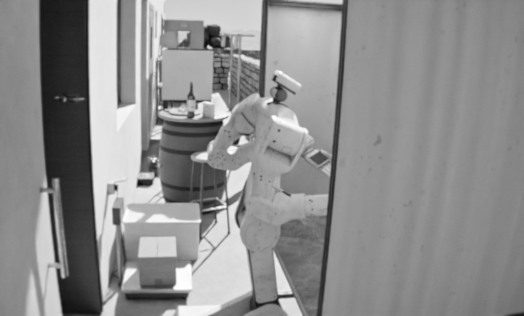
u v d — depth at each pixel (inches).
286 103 95.44
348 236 49.44
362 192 48.57
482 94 47.72
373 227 49.32
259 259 72.80
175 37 376.15
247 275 128.21
